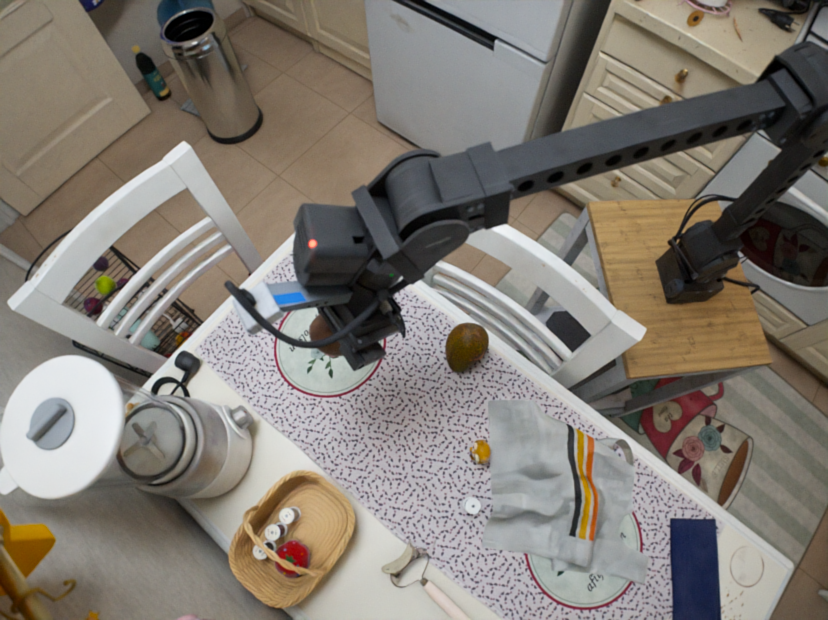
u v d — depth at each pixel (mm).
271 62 2146
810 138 365
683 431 1515
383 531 737
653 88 1164
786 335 1483
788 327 1445
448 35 1299
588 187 1637
